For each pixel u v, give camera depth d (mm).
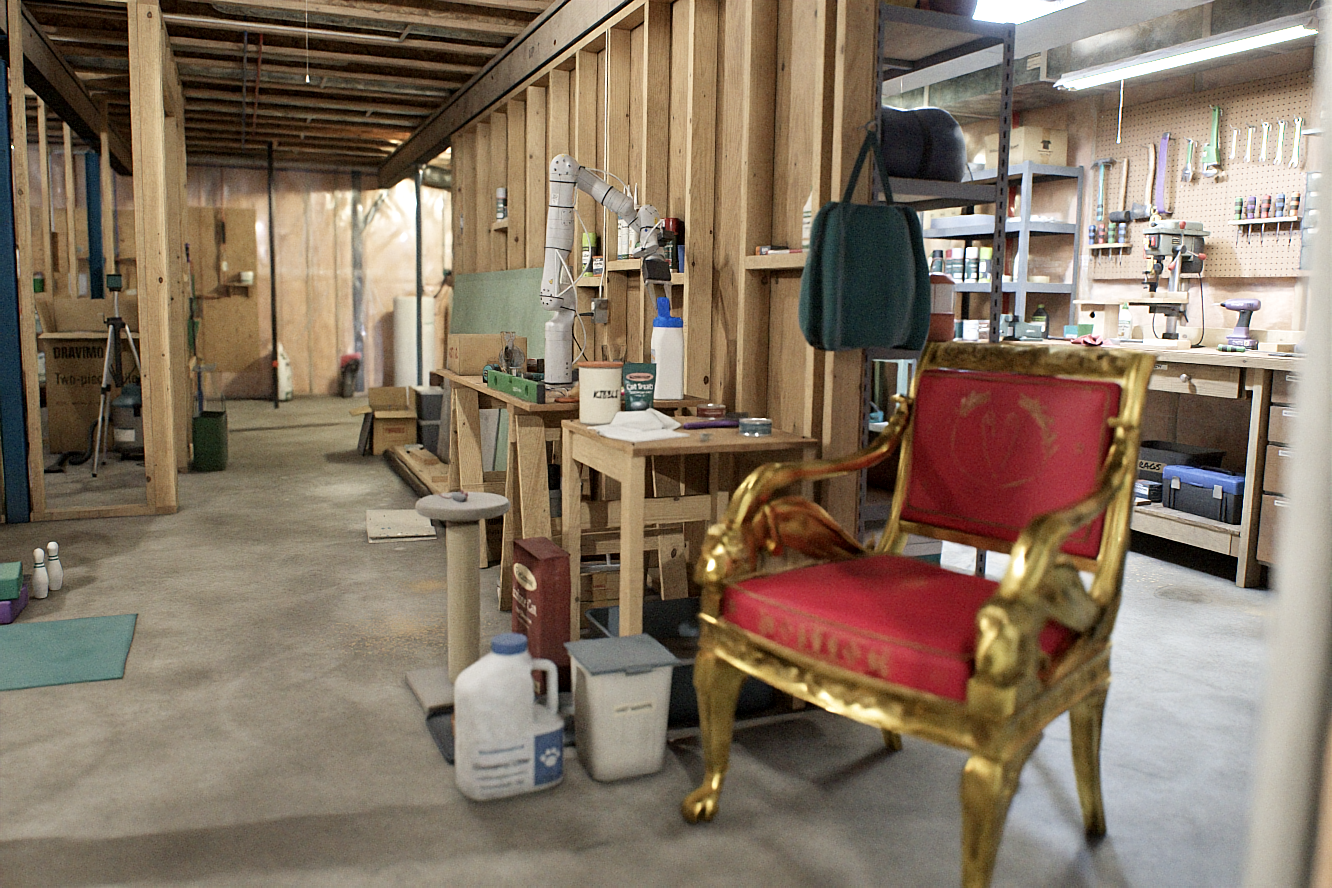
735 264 3235
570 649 2300
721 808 2123
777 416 3013
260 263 10182
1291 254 4296
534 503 3127
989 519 2123
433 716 2548
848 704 1736
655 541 3270
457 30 5103
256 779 2206
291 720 2519
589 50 4355
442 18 5013
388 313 10719
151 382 4746
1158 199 4833
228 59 5986
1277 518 3748
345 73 6225
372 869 1867
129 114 7925
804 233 2725
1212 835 2030
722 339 3340
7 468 4542
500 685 2119
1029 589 1572
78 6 4804
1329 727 786
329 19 5028
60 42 5640
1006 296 5994
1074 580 1756
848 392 2586
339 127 8111
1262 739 816
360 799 2129
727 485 3044
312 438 7493
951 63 4648
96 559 3992
